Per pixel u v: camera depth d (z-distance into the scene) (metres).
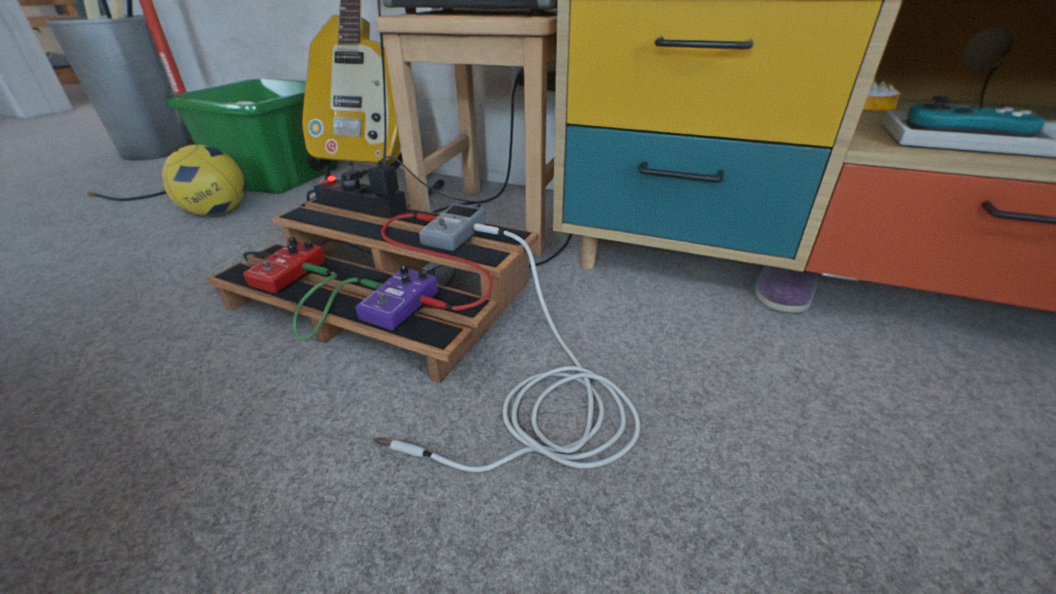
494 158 1.399
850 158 0.683
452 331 0.727
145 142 1.628
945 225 0.681
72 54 1.461
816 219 0.742
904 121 0.745
